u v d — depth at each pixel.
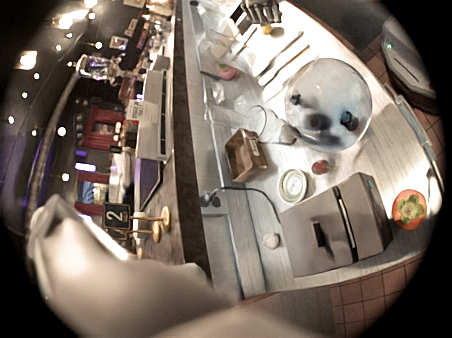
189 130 0.543
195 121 0.755
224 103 0.897
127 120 3.768
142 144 0.493
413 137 0.252
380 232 0.220
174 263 0.392
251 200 0.657
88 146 7.097
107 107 8.676
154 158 0.492
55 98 4.680
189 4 1.577
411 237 0.224
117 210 0.400
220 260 0.518
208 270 0.368
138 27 6.013
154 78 0.647
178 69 0.672
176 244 0.393
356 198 0.269
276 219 0.551
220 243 0.548
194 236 0.395
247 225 0.613
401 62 0.567
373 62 0.905
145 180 0.690
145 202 0.641
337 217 0.282
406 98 0.723
